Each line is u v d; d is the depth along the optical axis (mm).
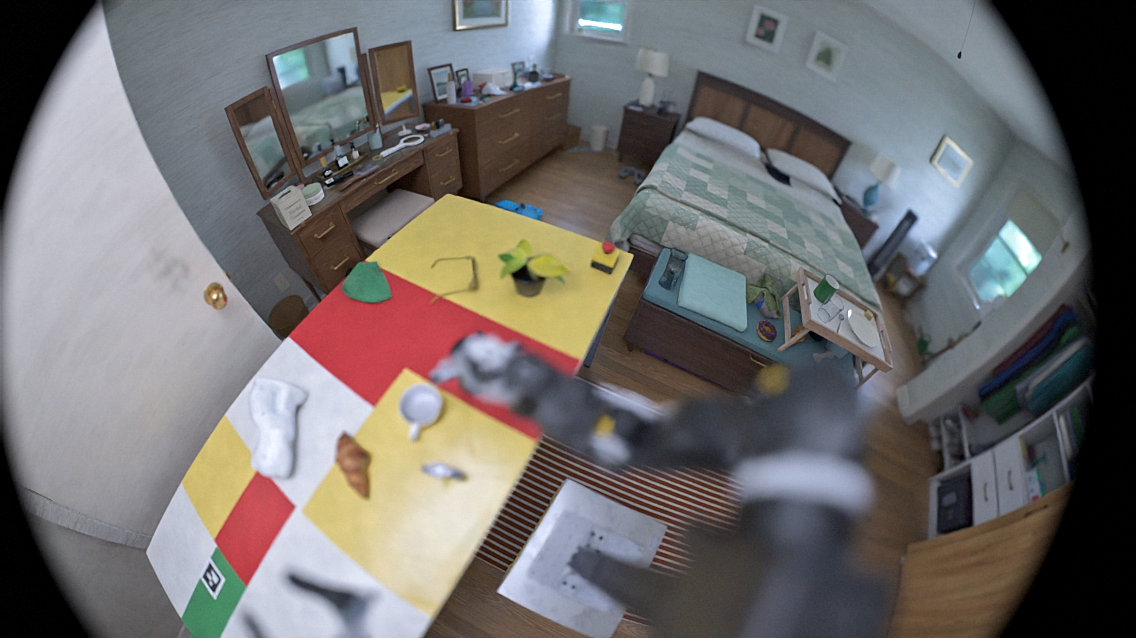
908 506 974
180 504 400
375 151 1411
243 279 1169
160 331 422
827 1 997
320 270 1219
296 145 1075
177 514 381
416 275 906
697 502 1167
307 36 820
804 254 1313
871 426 1347
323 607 377
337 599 205
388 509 530
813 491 128
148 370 397
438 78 1595
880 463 1189
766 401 202
